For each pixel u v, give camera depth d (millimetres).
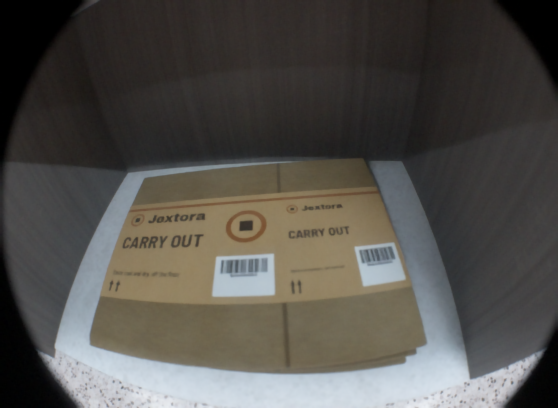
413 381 201
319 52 312
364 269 275
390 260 281
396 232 337
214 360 211
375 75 332
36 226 220
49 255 241
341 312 243
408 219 351
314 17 274
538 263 127
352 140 419
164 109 371
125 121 379
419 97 340
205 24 275
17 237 181
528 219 143
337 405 194
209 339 226
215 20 273
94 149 352
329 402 197
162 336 225
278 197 358
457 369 198
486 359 169
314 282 269
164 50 297
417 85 336
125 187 433
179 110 375
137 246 307
